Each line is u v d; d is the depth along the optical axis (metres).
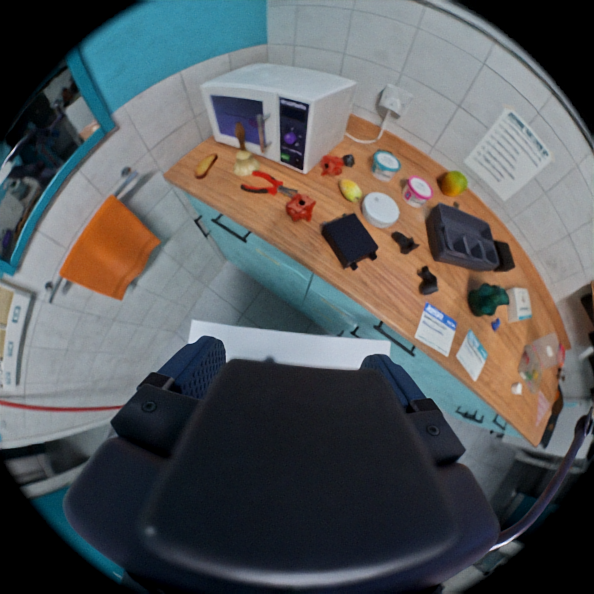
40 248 0.242
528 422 0.368
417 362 0.662
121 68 0.128
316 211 0.499
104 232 0.411
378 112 0.495
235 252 0.982
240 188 0.509
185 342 1.266
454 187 0.485
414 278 0.471
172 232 0.777
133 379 1.035
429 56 0.197
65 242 0.329
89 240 0.371
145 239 0.591
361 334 0.825
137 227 0.524
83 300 0.488
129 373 0.968
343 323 0.856
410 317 0.447
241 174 0.516
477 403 0.571
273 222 0.486
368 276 0.465
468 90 0.220
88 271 0.418
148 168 0.474
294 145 0.429
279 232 0.480
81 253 0.364
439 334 0.440
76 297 0.451
